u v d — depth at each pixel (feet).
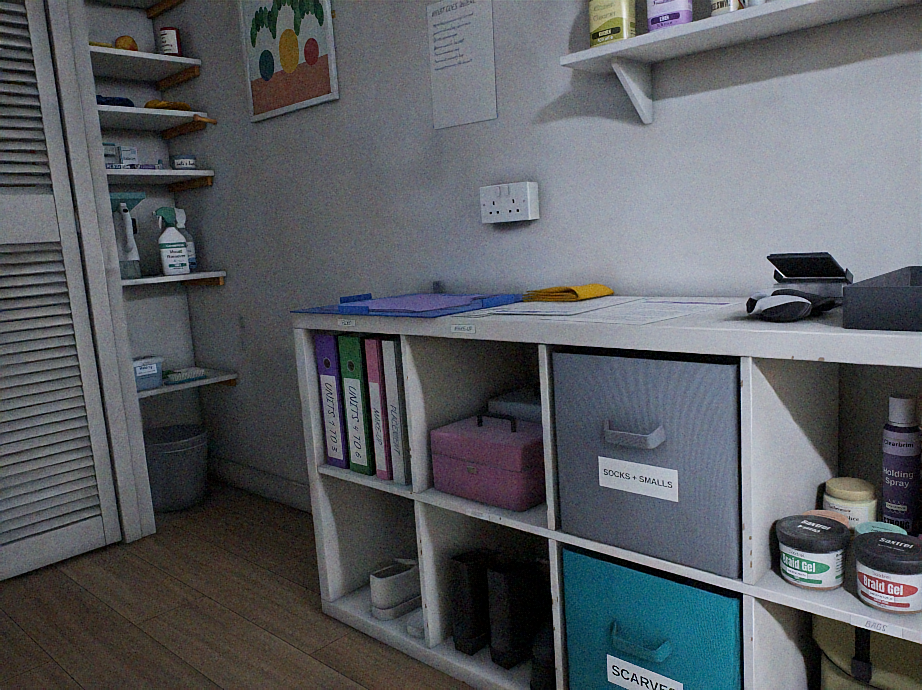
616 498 3.954
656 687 3.968
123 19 8.920
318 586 6.596
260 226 8.241
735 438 3.462
